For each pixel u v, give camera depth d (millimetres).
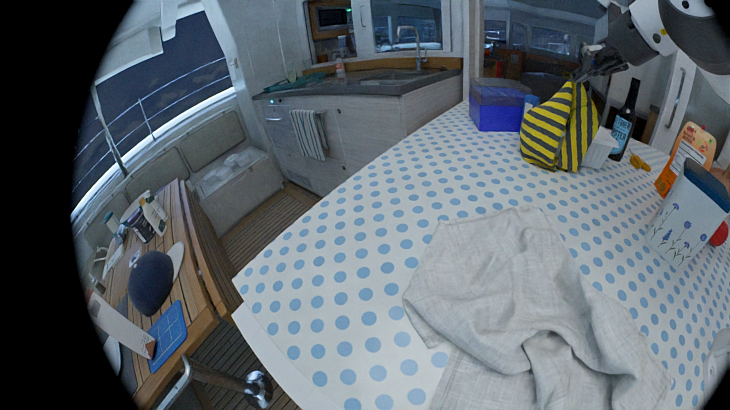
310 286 237
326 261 267
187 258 380
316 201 1725
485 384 149
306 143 1198
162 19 429
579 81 292
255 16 1061
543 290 201
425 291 201
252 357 757
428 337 185
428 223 311
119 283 242
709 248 183
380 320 207
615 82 1110
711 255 170
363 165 1112
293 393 140
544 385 119
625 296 186
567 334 152
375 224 315
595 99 2359
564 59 3567
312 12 1482
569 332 154
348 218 327
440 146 490
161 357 161
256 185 1632
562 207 319
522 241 249
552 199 335
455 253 260
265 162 1651
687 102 435
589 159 394
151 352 147
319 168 1397
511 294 188
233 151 1724
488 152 462
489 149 472
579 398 114
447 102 1064
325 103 981
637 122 2745
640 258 220
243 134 1727
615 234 262
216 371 442
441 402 140
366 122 918
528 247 234
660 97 905
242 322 192
